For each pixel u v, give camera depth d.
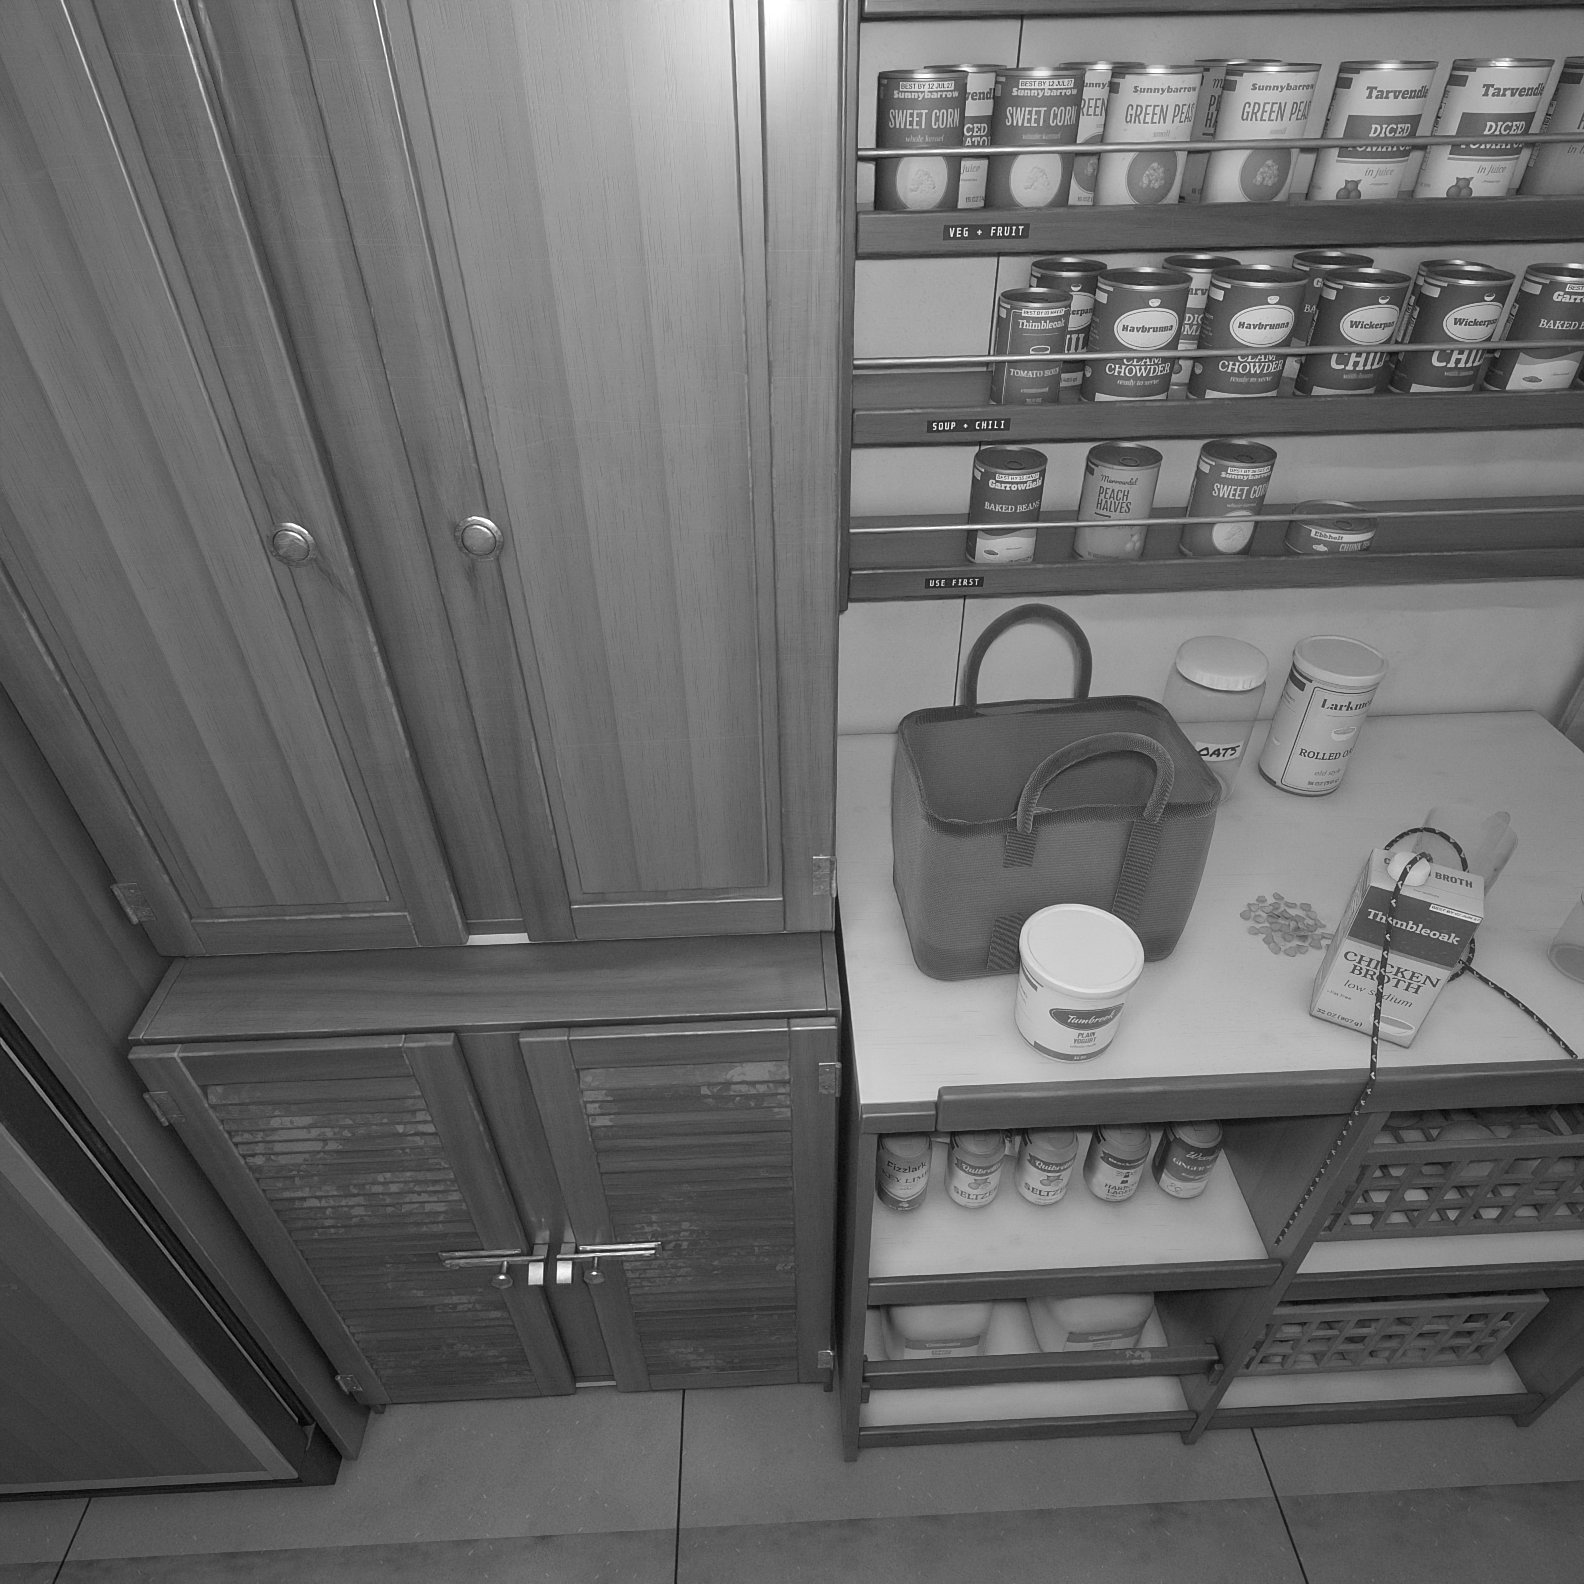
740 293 0.673
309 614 0.801
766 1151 1.115
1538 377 0.984
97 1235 0.975
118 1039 0.979
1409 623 1.335
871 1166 0.997
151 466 0.727
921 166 0.852
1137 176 0.865
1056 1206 1.250
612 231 0.647
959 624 1.309
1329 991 0.976
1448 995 1.022
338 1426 1.422
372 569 0.799
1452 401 0.970
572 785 0.918
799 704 0.872
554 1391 1.463
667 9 0.580
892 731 1.408
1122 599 1.296
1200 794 0.990
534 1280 1.209
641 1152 1.111
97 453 0.720
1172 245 0.877
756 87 0.608
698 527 0.772
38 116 0.598
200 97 0.594
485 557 0.776
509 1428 1.512
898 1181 1.196
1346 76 0.851
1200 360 0.987
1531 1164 1.264
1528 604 1.325
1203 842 0.963
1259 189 0.873
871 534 1.168
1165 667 1.362
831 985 1.019
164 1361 1.128
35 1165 0.895
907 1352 1.454
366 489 0.759
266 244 0.658
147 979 1.027
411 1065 0.995
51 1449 1.260
